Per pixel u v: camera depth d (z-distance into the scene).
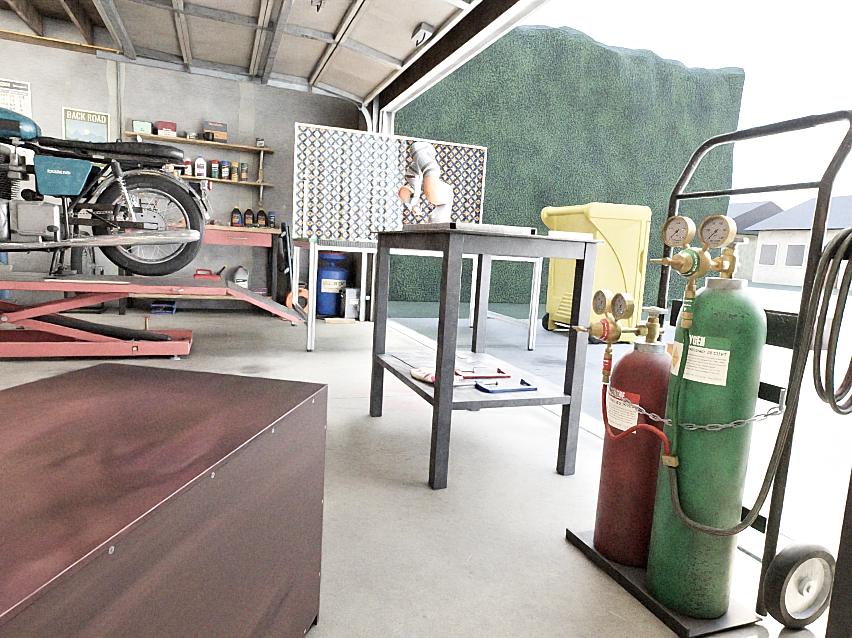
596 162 8.945
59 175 3.224
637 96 9.023
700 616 1.223
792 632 1.222
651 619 1.231
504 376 2.182
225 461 0.700
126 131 5.264
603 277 5.063
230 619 0.751
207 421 0.829
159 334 3.657
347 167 5.139
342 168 5.127
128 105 5.467
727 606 1.245
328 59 4.419
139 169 3.434
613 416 1.419
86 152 3.355
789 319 1.220
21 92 5.153
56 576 0.444
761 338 1.153
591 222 4.929
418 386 1.970
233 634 0.764
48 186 3.214
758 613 1.255
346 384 3.112
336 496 1.728
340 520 1.581
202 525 0.658
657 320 1.400
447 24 3.375
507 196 8.476
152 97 5.529
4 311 3.510
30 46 5.134
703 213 9.933
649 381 1.351
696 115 9.558
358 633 1.129
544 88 8.451
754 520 1.261
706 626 1.204
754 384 1.166
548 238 1.798
